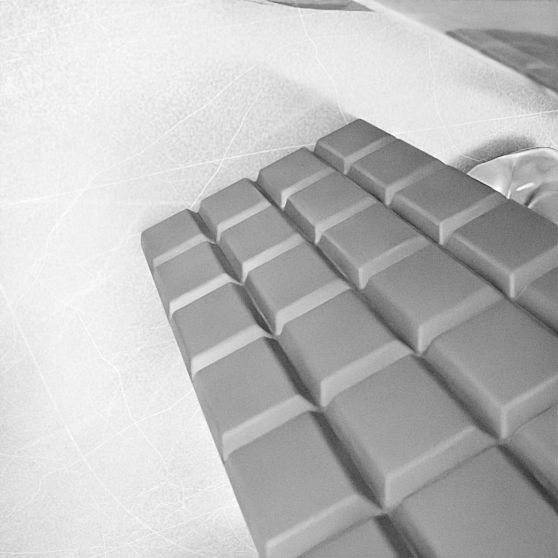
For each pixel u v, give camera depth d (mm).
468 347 126
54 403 248
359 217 180
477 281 140
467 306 137
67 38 199
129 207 227
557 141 269
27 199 215
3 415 243
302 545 108
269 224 197
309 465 118
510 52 246
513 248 145
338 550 101
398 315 144
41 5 193
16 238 219
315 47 224
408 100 242
